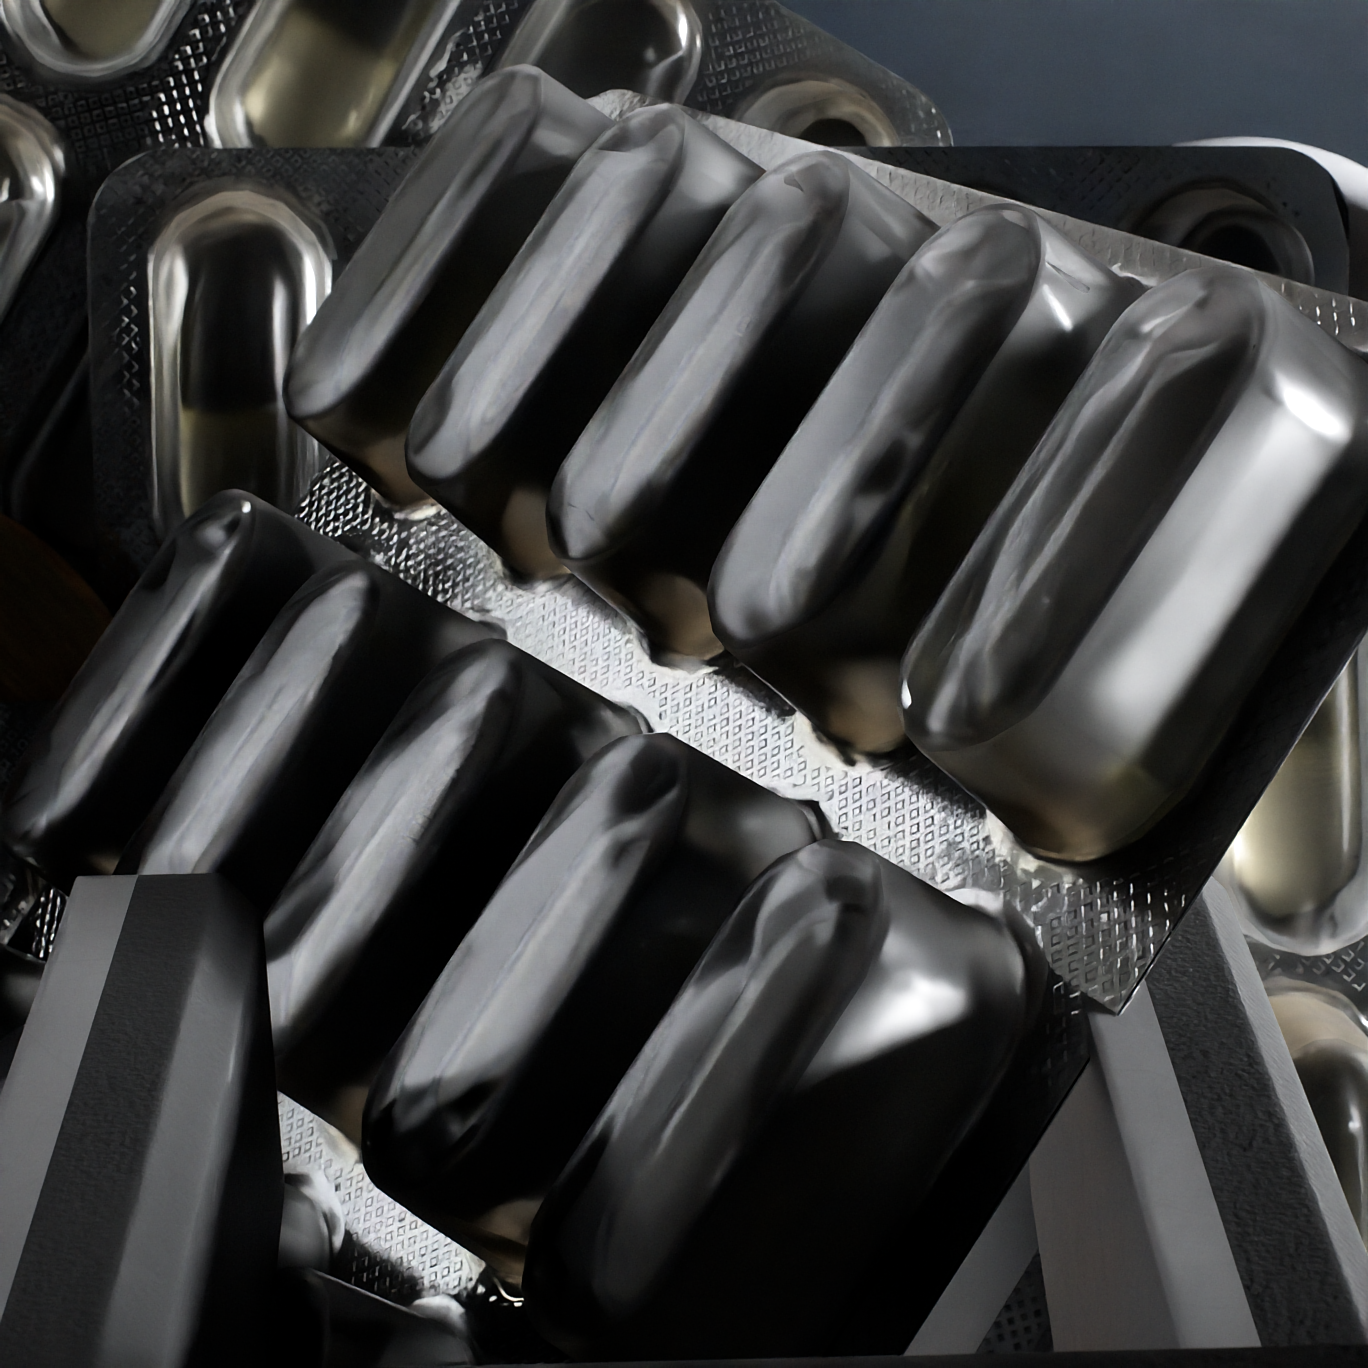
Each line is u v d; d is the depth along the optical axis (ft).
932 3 1.426
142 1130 0.492
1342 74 1.409
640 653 0.646
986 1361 0.372
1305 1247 0.457
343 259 0.817
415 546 0.718
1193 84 1.466
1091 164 0.830
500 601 0.687
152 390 0.817
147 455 0.820
